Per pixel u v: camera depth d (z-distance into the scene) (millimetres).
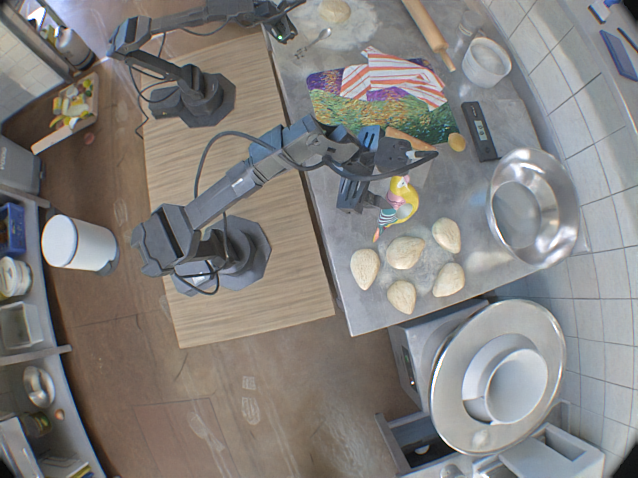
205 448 1638
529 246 882
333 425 1663
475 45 917
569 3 390
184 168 1031
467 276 879
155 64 787
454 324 1194
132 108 1923
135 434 1641
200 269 934
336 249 891
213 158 1034
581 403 865
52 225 1379
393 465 1619
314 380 1700
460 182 915
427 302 871
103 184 1854
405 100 947
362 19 995
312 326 1740
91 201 1840
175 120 1055
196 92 921
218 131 1047
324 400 1684
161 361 1711
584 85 653
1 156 1406
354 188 540
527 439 925
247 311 971
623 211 633
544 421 972
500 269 881
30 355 1282
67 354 1705
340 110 942
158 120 1057
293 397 1687
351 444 1645
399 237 863
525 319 898
